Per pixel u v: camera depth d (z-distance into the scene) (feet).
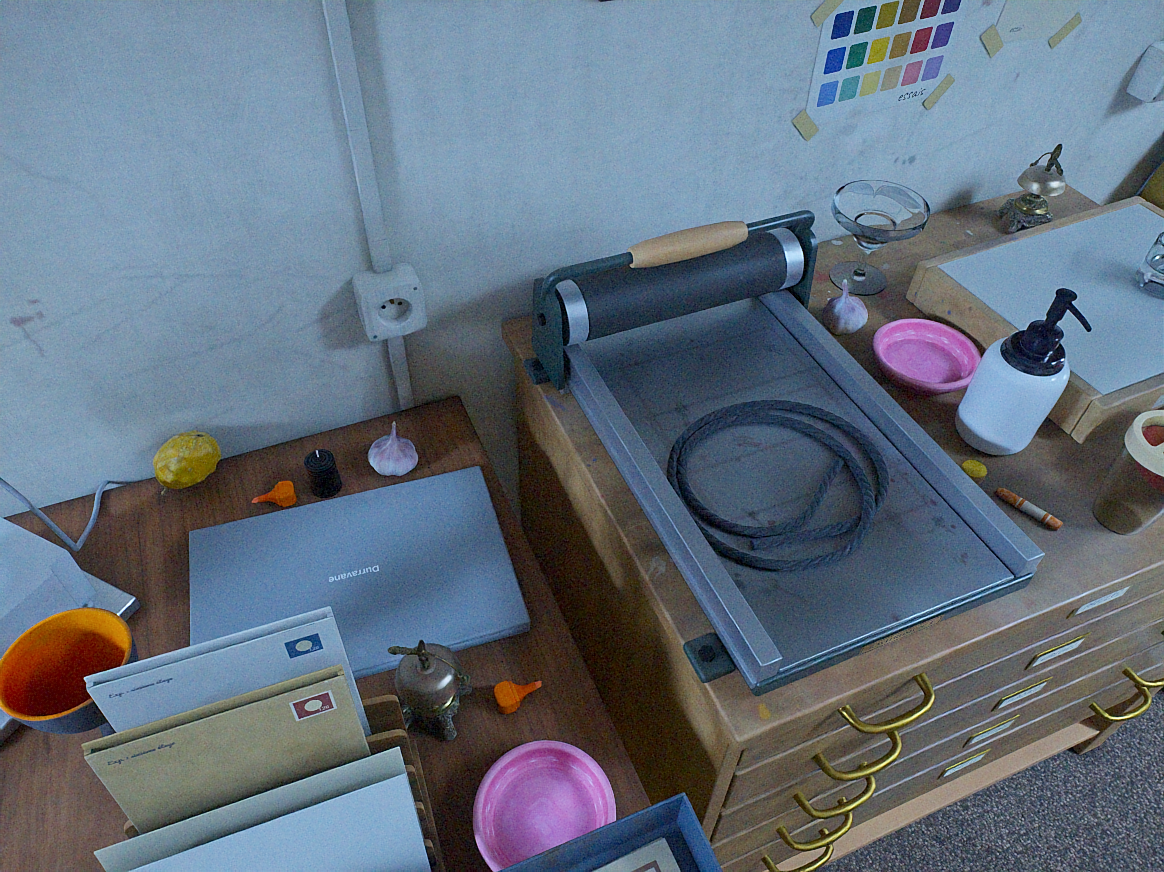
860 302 3.520
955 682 3.033
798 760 2.926
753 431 3.032
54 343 2.908
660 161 3.382
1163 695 5.476
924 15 3.412
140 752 1.884
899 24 3.393
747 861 3.645
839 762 3.165
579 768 2.577
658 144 3.324
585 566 3.544
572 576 3.807
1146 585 3.131
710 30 3.083
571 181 3.279
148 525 3.239
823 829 3.786
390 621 2.885
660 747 3.238
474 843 2.479
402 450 3.357
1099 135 4.359
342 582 2.988
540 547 4.274
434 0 2.639
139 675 1.965
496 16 2.746
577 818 2.503
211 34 2.466
